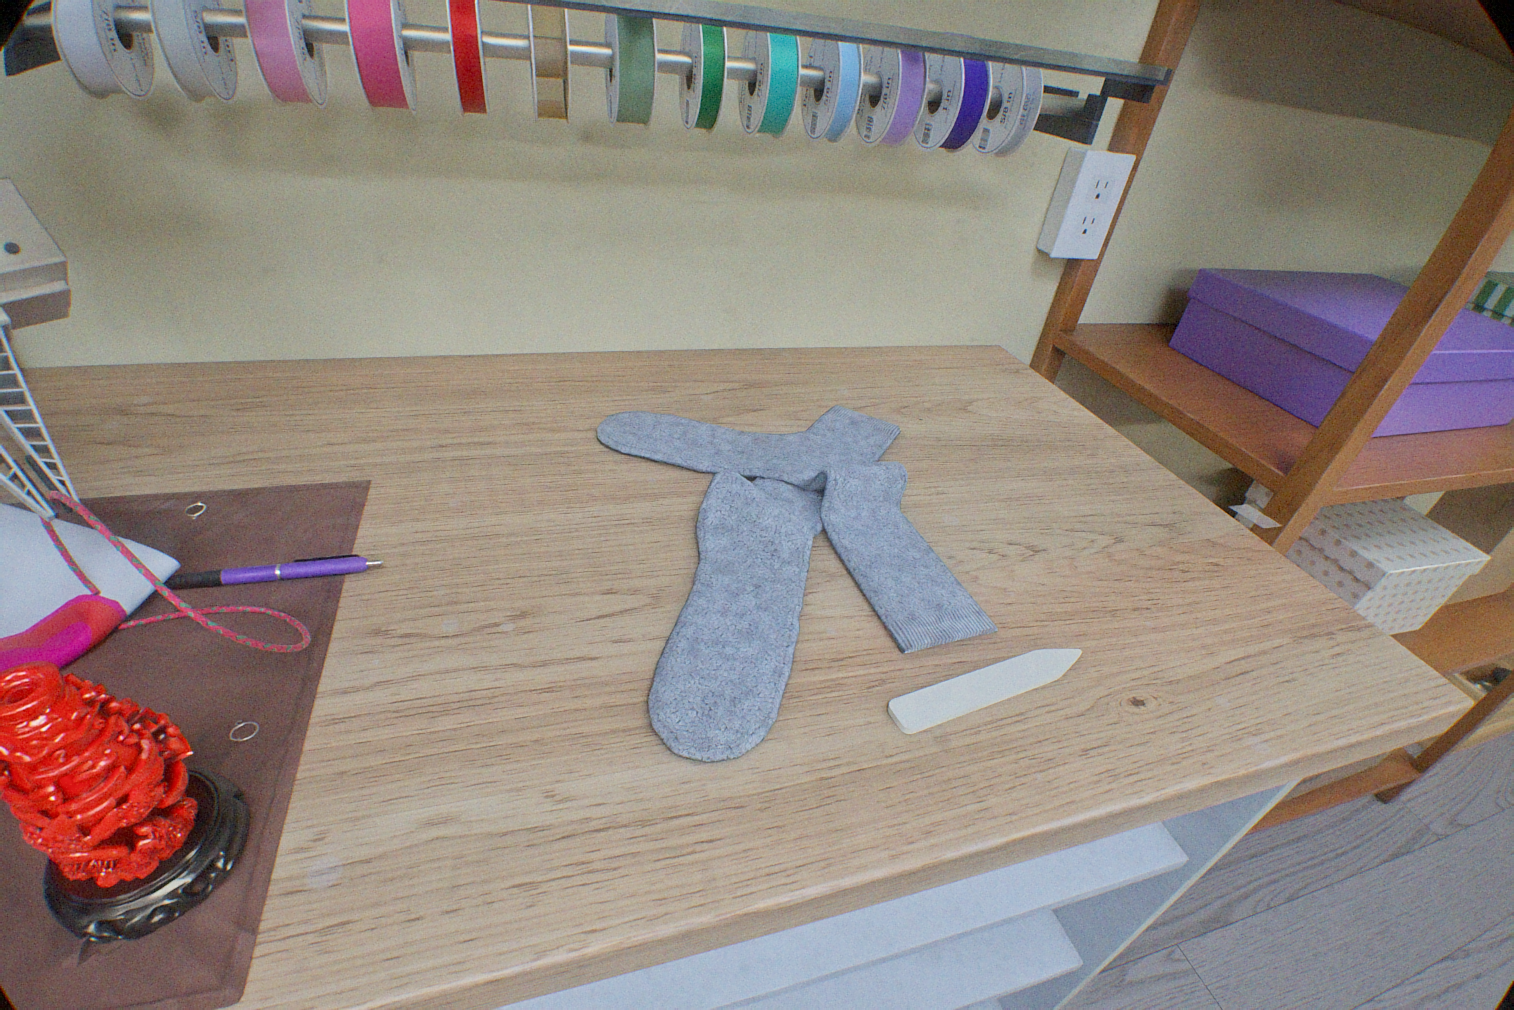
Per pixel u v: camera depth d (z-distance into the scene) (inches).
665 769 13.58
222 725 13.19
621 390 26.48
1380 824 56.13
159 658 14.27
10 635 13.83
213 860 10.74
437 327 26.84
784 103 20.64
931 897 23.71
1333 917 49.25
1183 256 35.26
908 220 29.79
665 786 13.28
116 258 22.40
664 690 14.76
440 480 20.54
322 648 14.98
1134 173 30.21
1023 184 30.29
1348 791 52.87
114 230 21.93
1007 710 15.71
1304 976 45.67
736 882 11.93
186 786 10.58
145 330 23.92
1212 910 48.90
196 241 22.80
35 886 10.45
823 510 20.37
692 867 12.06
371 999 9.93
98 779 9.17
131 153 20.89
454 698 14.37
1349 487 24.04
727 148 25.95
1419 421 28.25
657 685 14.91
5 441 19.77
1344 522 40.74
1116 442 27.48
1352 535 39.61
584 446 22.94
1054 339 34.60
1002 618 18.24
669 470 22.31
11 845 10.88
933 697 15.58
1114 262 34.25
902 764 14.26
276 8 16.13
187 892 10.40
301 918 10.68
